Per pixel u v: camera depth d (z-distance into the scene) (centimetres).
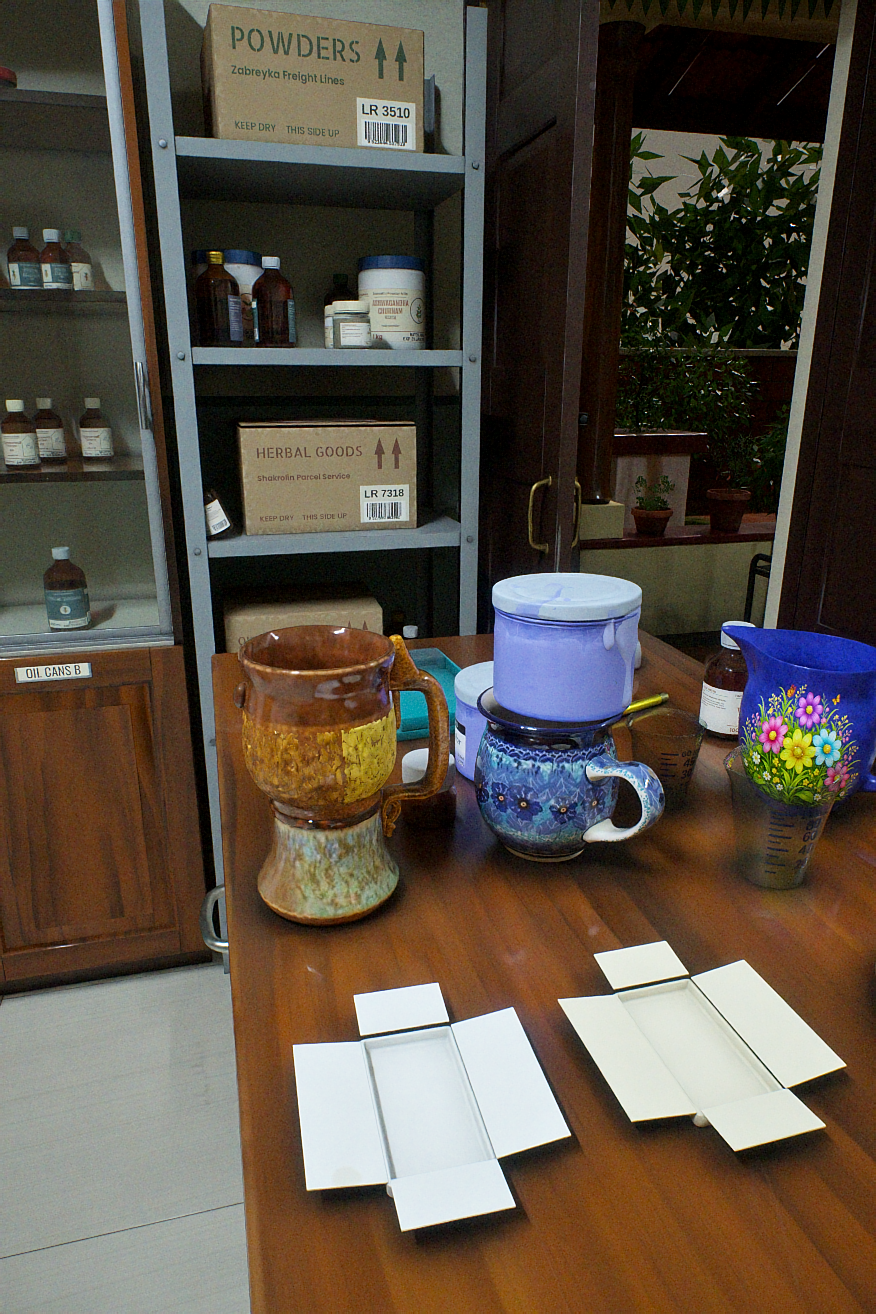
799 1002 45.2
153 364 147.2
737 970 45.7
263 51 141.5
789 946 49.7
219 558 197.3
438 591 213.6
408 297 170.0
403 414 198.4
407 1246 32.5
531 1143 35.5
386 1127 37.5
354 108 148.1
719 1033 42.9
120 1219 132.4
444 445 203.0
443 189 163.9
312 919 50.5
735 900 54.0
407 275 168.7
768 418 921.8
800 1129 35.9
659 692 89.8
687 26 372.8
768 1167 35.8
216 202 175.8
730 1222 33.4
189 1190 137.2
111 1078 158.9
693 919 52.1
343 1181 33.9
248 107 143.2
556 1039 42.6
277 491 165.6
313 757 47.1
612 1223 33.4
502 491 190.8
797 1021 42.0
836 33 379.8
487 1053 40.3
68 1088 156.7
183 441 152.1
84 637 159.9
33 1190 137.1
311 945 49.6
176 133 170.4
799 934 50.7
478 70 146.6
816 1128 36.0
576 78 139.9
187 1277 123.8
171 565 158.0
